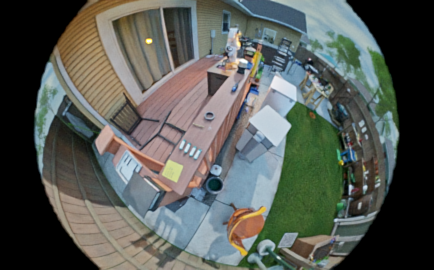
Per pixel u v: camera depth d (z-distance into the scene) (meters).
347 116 1.867
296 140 1.939
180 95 1.952
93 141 1.610
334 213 0.728
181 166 0.387
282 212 1.158
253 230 0.777
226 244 0.903
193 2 1.184
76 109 0.820
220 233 1.027
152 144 1.366
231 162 1.688
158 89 2.091
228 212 1.235
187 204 1.278
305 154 1.731
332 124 2.327
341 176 1.269
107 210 0.559
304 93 2.920
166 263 0.347
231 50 1.296
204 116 0.526
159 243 0.692
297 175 1.504
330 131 2.145
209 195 1.384
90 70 0.499
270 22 4.217
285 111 1.731
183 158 0.406
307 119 2.313
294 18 2.993
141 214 0.160
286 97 1.515
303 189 1.334
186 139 0.453
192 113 1.702
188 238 0.940
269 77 3.394
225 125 0.847
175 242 0.858
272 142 0.948
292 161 1.669
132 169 0.351
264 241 0.854
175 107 1.770
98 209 0.410
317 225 0.757
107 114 1.143
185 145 0.438
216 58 3.155
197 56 2.903
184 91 2.023
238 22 3.943
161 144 1.377
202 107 1.779
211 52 3.547
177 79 2.303
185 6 1.162
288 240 0.774
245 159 1.716
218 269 0.461
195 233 1.008
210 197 1.367
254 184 1.479
